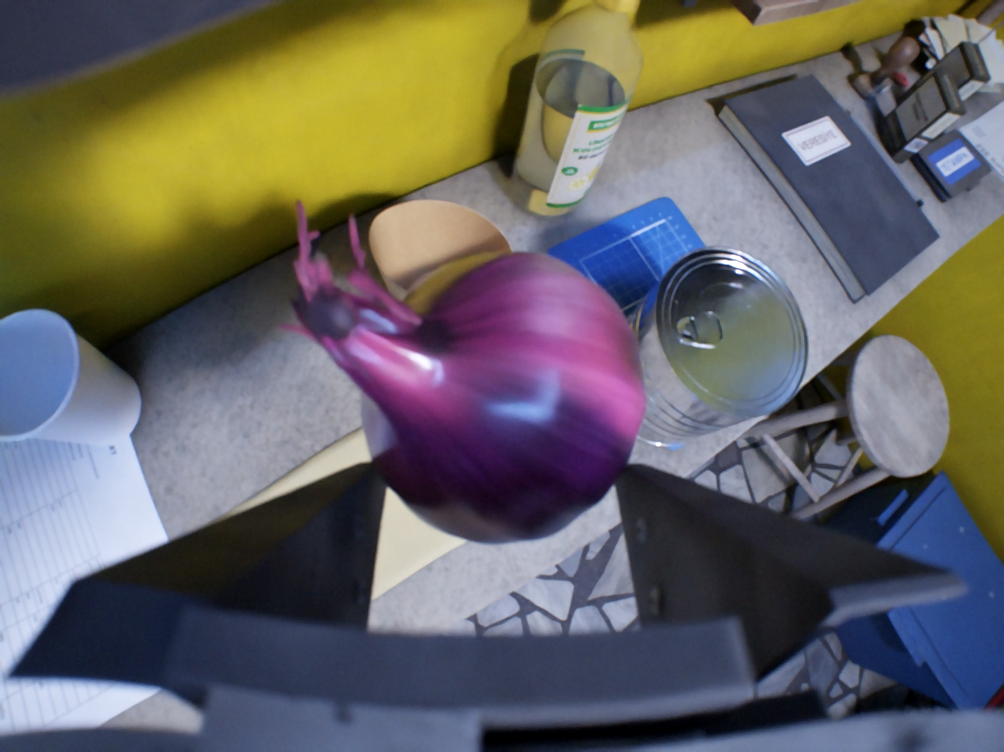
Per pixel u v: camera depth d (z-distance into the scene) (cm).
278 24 21.1
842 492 101.9
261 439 33.8
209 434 33.4
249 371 35.1
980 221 50.7
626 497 13.5
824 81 53.4
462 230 33.8
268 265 37.5
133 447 32.2
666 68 42.9
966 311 86.0
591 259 40.7
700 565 8.4
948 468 103.4
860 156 47.1
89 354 26.4
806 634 5.1
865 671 114.4
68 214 22.6
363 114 30.3
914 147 48.2
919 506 98.0
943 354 94.4
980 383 88.9
